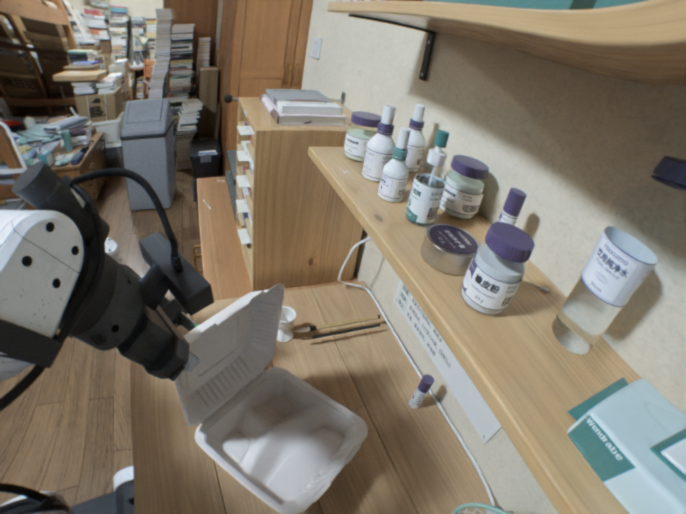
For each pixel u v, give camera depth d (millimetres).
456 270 423
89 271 257
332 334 835
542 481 233
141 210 2542
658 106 284
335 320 910
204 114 3358
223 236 1180
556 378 312
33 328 191
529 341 352
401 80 746
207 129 3472
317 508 532
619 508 210
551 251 453
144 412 616
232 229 1220
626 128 314
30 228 185
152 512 467
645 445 213
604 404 242
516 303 402
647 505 196
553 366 326
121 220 2402
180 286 330
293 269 989
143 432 581
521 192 437
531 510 481
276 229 890
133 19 4027
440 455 641
